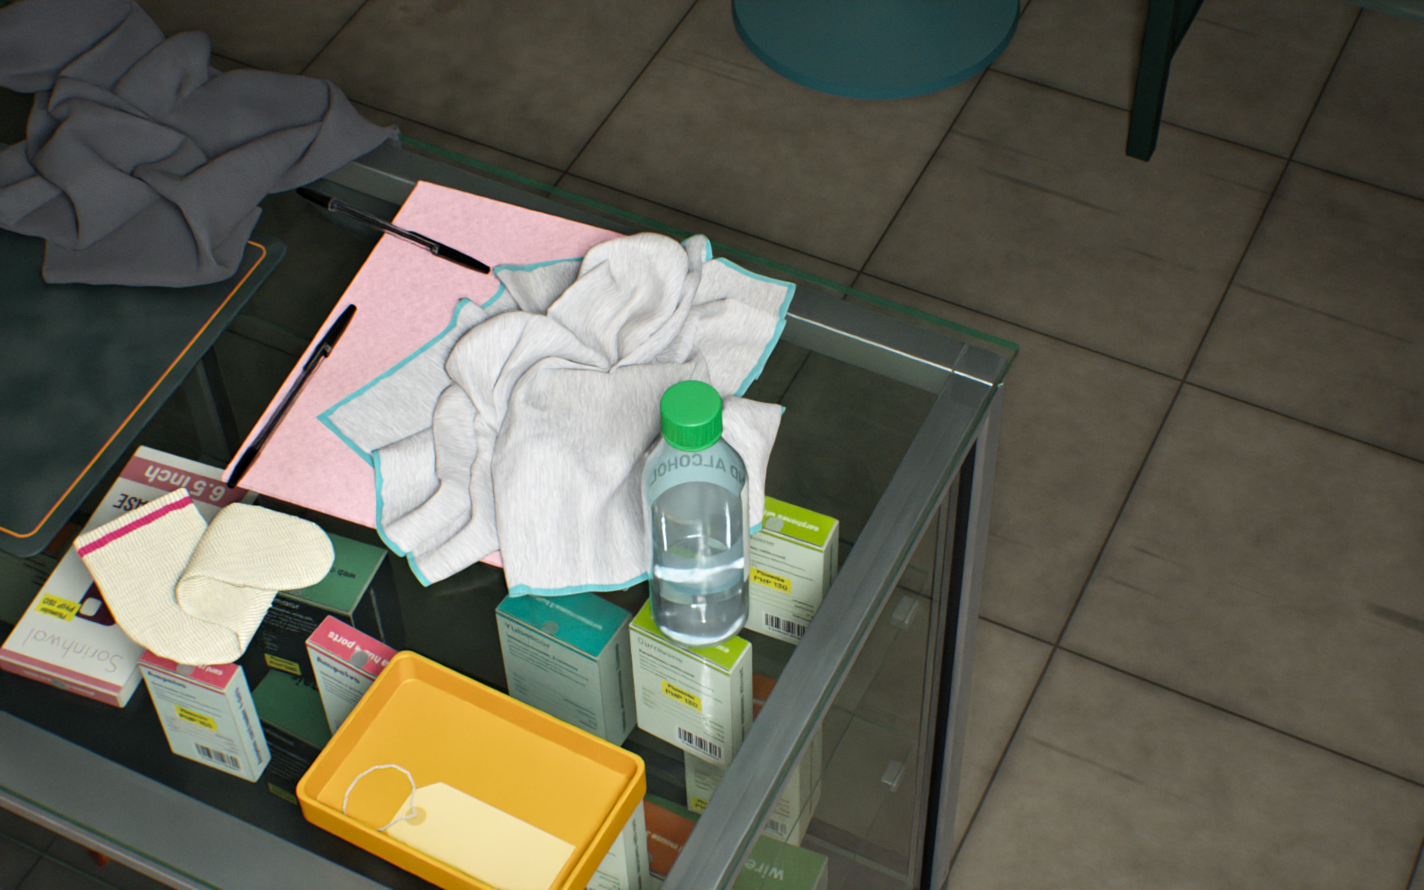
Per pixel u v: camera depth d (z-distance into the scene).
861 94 2.821
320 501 1.253
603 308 1.310
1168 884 2.125
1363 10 2.926
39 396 1.308
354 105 2.848
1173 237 2.670
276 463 1.271
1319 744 2.220
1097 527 2.397
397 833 1.118
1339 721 2.236
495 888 1.097
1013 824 2.169
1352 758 2.209
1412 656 2.284
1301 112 2.804
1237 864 2.137
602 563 1.213
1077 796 2.188
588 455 1.232
